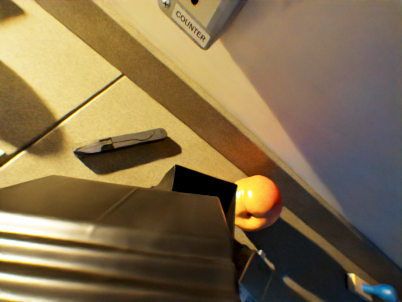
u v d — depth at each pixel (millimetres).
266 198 227
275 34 169
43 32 233
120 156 231
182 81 235
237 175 321
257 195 228
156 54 224
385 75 158
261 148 267
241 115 256
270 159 274
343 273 381
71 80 231
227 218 167
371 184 249
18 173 177
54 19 246
